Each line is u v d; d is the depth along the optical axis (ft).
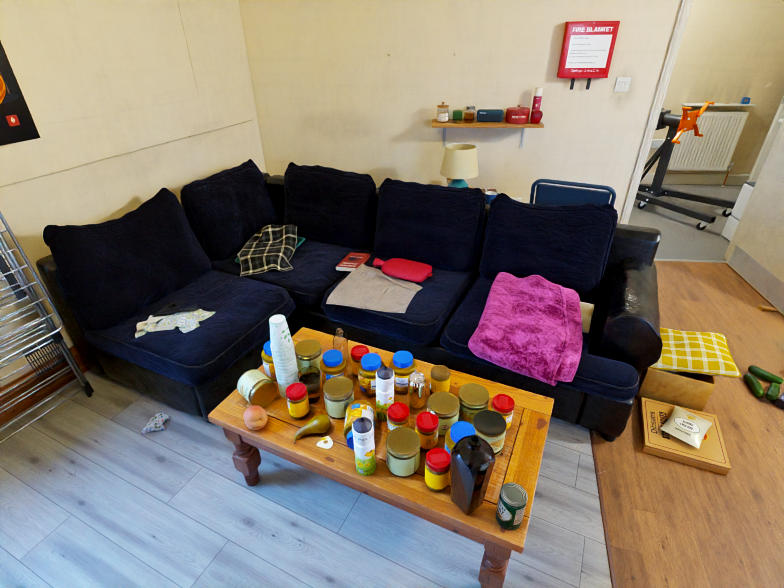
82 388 7.262
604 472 5.998
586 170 10.255
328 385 5.036
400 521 5.455
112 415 7.038
